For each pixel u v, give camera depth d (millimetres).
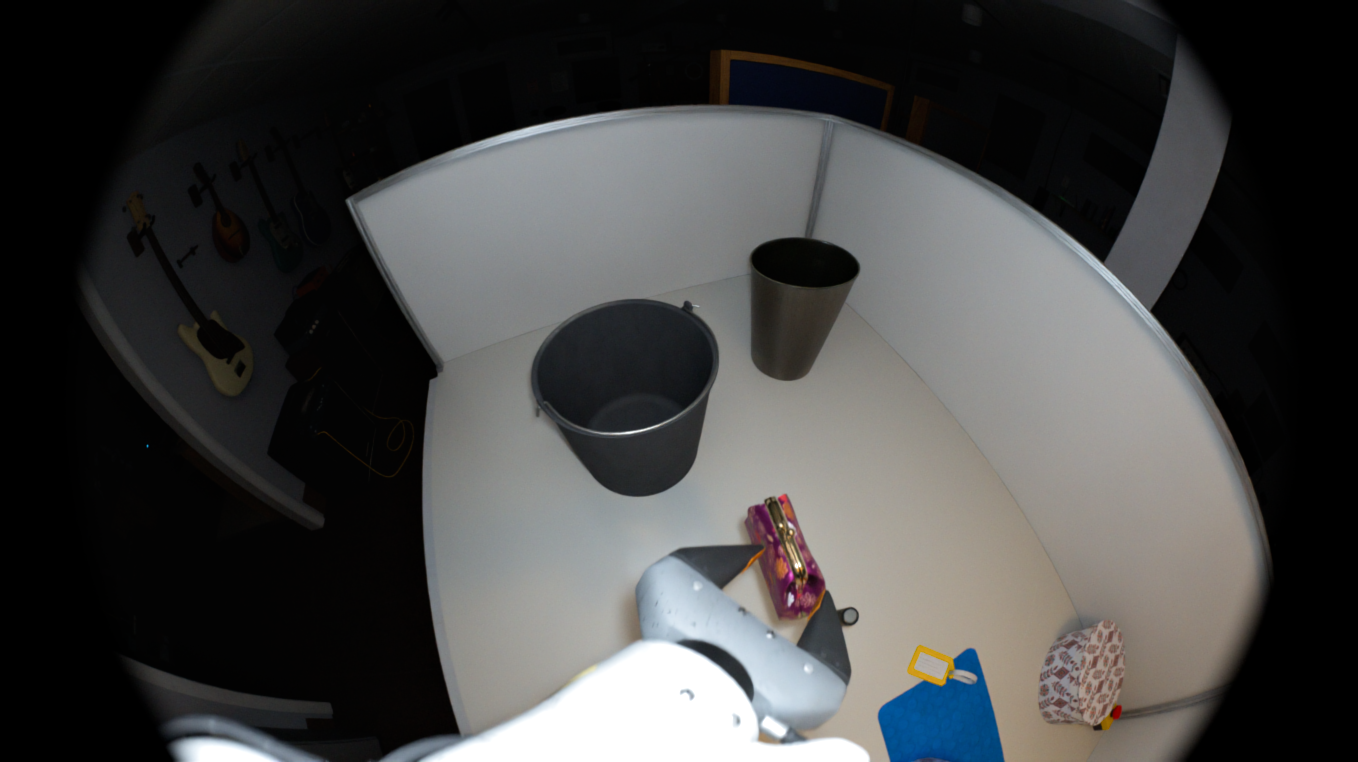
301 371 1195
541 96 3141
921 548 567
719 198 886
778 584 250
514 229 731
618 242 880
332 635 880
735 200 907
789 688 122
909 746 319
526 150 600
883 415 776
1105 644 221
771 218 999
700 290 1084
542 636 490
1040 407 504
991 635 420
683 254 991
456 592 522
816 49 3327
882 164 697
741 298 1058
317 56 548
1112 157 845
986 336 609
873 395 815
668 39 2887
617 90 3409
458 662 436
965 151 1215
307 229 1267
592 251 870
